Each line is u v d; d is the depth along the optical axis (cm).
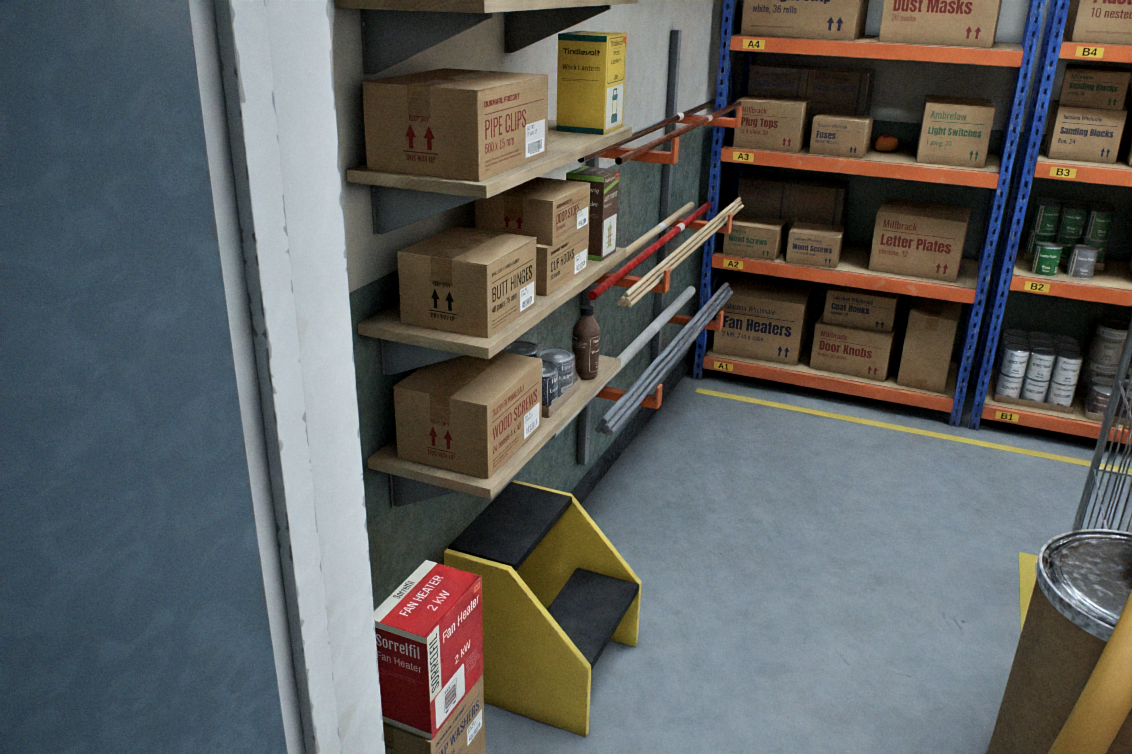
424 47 168.6
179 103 44.9
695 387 437.1
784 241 425.6
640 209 342.7
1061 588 190.3
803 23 374.3
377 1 159.8
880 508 340.8
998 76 392.5
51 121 40.5
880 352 412.9
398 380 206.4
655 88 334.1
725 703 248.3
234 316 57.6
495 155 170.8
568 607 249.1
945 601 290.4
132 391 47.0
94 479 46.7
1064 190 398.0
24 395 42.9
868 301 410.5
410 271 182.7
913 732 239.5
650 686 253.8
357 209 180.8
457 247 185.3
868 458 376.0
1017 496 350.2
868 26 405.8
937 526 330.2
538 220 200.9
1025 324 424.3
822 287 456.2
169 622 52.6
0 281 40.7
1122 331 391.9
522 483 264.4
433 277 181.0
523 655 234.6
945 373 403.0
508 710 244.1
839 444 386.8
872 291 414.6
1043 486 357.4
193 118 45.6
